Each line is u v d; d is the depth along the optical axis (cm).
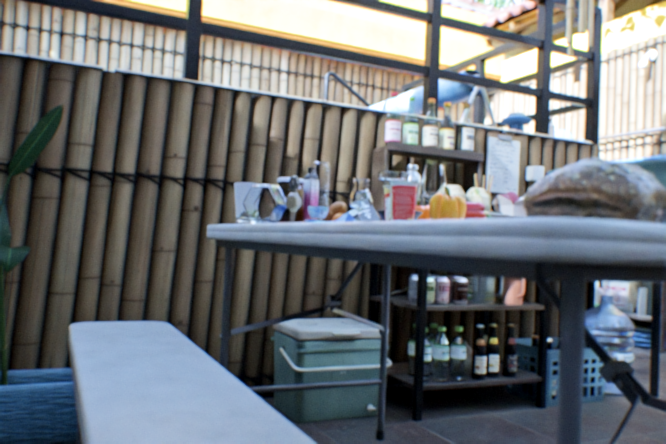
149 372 113.7
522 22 665.7
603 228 59.2
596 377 283.6
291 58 607.2
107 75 235.6
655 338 299.0
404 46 631.0
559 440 64.4
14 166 204.6
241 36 259.7
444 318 306.1
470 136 294.3
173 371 115.5
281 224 128.9
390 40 623.8
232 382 108.9
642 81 518.6
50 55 513.8
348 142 279.8
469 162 300.4
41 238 224.4
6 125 220.4
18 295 224.1
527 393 281.5
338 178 278.8
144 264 240.7
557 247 59.7
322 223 109.5
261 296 260.8
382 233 88.8
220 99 254.6
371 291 276.6
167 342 145.9
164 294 243.5
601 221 59.6
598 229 59.1
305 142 271.7
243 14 556.5
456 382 249.1
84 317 230.5
